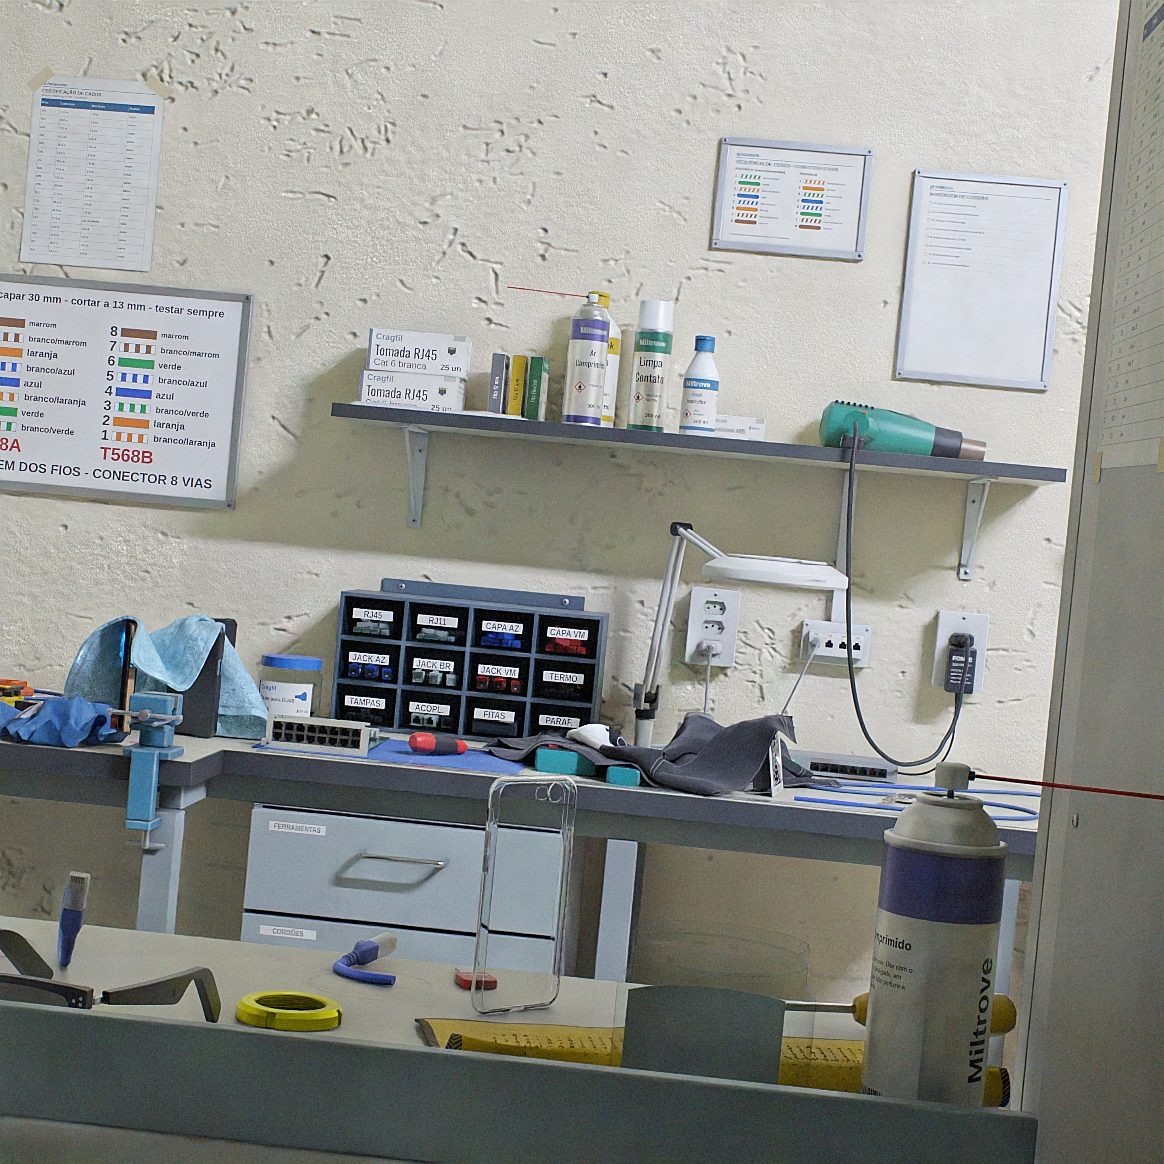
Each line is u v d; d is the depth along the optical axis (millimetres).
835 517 3382
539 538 3413
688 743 3051
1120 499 1208
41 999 1069
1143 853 1055
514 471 3414
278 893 2871
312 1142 982
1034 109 3350
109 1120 988
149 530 3455
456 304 3415
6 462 3456
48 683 3470
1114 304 1287
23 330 3450
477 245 3411
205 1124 985
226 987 1294
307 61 3424
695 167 3386
